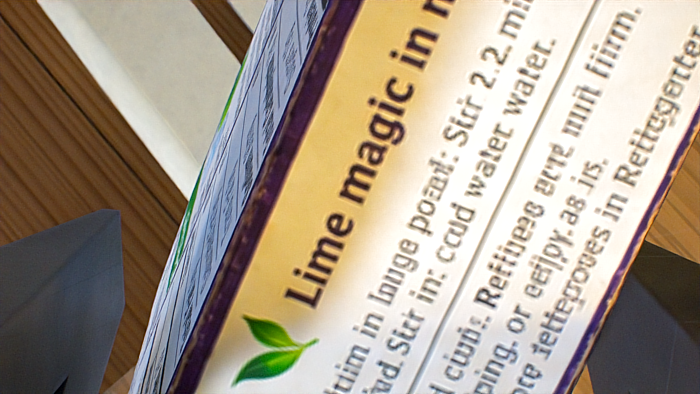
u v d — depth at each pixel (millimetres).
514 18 110
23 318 116
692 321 116
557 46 111
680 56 111
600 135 113
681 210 283
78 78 1100
